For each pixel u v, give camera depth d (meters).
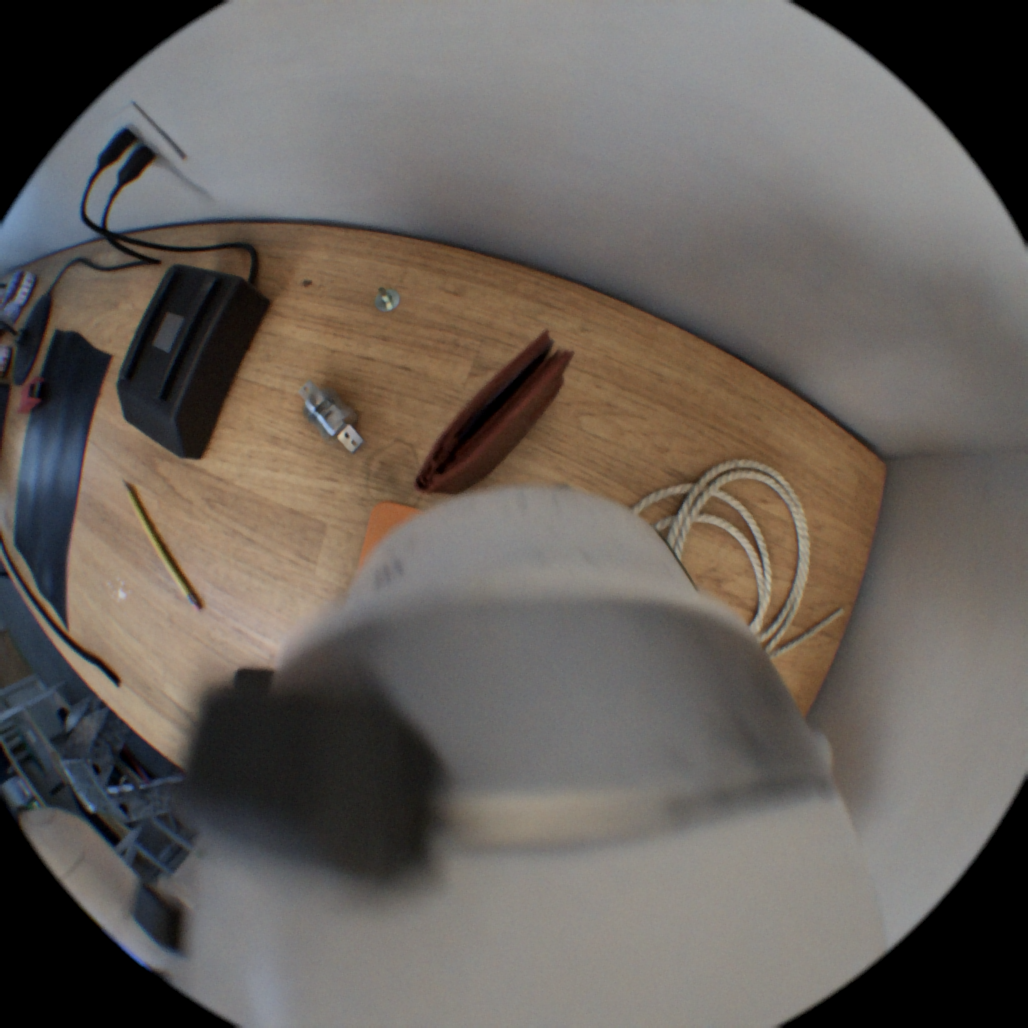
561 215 0.224
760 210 0.143
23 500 0.265
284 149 0.176
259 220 0.291
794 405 0.294
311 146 0.176
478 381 0.286
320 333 0.280
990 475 0.154
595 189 0.186
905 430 0.244
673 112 0.104
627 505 0.293
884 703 0.226
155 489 0.280
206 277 0.217
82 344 0.262
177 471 0.280
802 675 0.307
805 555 0.296
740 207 0.149
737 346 0.298
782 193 0.121
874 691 0.246
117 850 0.539
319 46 0.076
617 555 0.062
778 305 0.215
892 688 0.224
